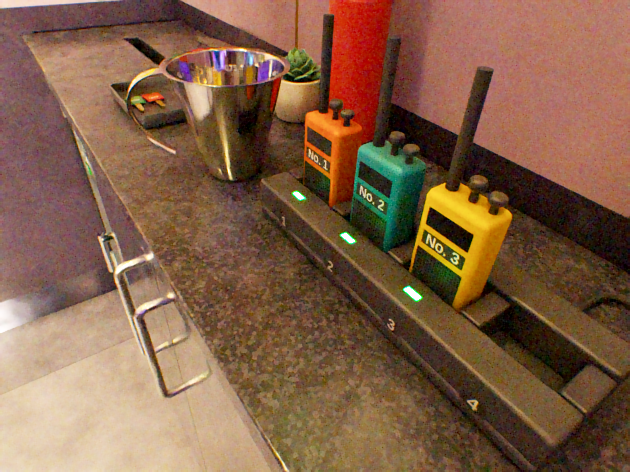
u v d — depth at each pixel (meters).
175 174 0.533
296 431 0.283
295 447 0.275
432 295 0.326
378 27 0.500
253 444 0.366
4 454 1.109
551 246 0.454
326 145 0.394
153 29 1.085
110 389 1.269
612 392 0.290
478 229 0.281
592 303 0.381
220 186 0.516
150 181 0.517
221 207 0.481
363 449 0.276
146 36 1.030
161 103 0.690
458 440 0.283
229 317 0.357
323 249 0.384
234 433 0.428
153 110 0.677
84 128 0.622
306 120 0.409
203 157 0.515
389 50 0.308
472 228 0.285
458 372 0.285
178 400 0.867
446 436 0.285
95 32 1.038
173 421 1.201
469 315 0.312
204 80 0.525
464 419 0.295
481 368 0.276
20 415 1.193
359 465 0.268
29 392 1.248
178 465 1.109
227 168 0.508
